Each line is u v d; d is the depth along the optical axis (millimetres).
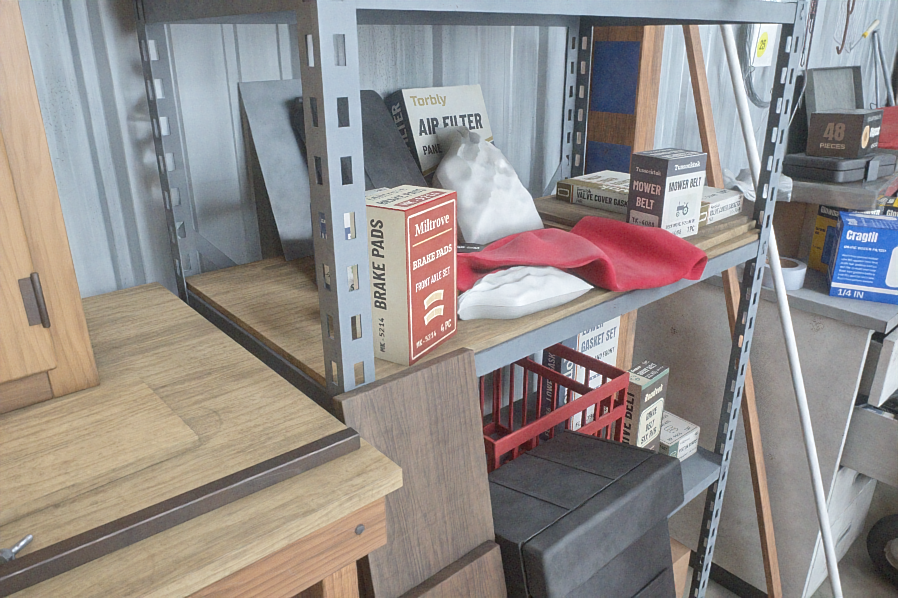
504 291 818
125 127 942
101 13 883
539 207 1253
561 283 852
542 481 890
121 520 468
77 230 937
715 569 1850
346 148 571
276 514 498
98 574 440
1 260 587
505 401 1700
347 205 588
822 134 1574
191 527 484
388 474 544
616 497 811
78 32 887
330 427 610
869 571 1885
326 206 584
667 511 867
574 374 1396
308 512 500
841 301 1449
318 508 504
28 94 576
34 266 616
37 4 833
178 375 707
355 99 564
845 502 1666
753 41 1916
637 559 886
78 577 438
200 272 1078
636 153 1031
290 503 509
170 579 436
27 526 484
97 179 941
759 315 1564
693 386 1752
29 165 591
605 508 792
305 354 737
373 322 715
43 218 610
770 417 1604
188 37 964
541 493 858
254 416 629
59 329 646
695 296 1683
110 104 928
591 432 1118
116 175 967
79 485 516
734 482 1725
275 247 1152
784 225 1703
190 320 847
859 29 2548
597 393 1096
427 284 708
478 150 1116
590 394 1083
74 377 667
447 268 738
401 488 679
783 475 1613
